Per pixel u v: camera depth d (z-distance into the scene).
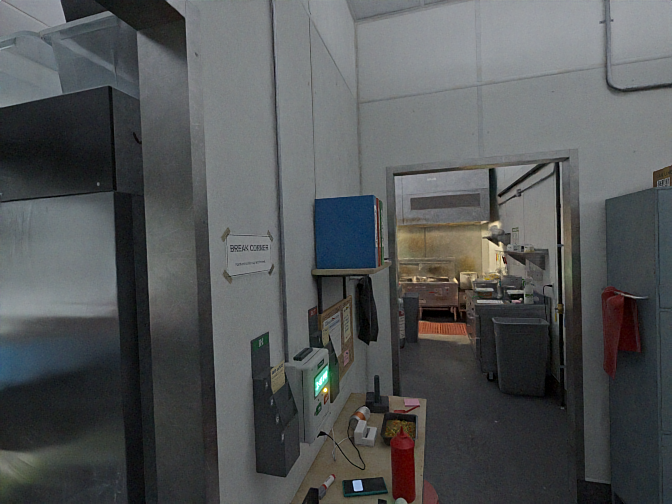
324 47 1.665
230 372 0.833
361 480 1.221
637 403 1.709
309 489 1.111
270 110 1.082
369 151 2.361
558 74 2.038
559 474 2.333
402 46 2.280
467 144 2.187
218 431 0.781
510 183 5.393
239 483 0.857
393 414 1.621
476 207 6.550
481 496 2.157
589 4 1.985
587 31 1.992
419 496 1.150
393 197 2.321
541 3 2.052
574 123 2.023
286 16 1.226
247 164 0.938
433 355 4.891
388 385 2.370
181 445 0.742
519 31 2.088
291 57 1.260
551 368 3.709
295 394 1.082
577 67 2.008
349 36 2.204
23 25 2.284
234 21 0.895
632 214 1.704
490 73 2.139
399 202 6.951
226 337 0.821
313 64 1.499
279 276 1.111
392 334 2.349
